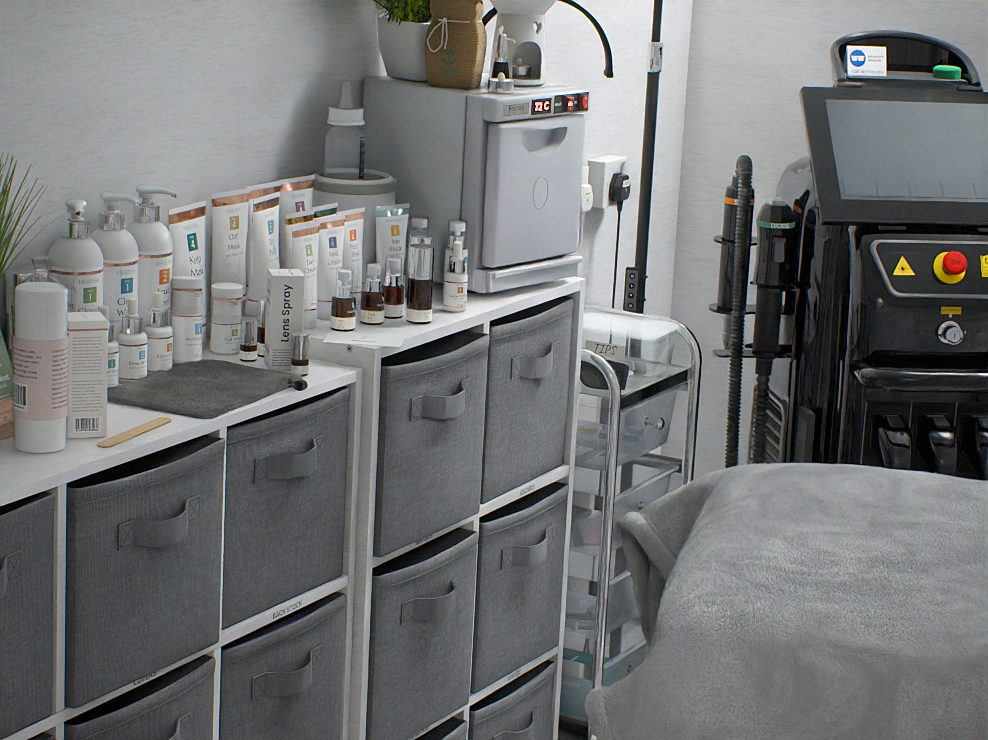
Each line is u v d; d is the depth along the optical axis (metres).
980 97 4.134
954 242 4.003
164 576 2.942
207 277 3.456
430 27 3.621
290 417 3.168
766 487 3.096
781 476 3.115
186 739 3.057
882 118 4.081
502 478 3.682
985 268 3.998
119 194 3.160
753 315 4.773
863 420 4.051
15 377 2.820
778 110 4.668
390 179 3.606
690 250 4.814
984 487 3.145
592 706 2.631
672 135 4.734
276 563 3.204
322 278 3.425
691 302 4.834
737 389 4.256
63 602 2.811
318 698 3.327
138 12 3.221
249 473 3.112
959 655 2.591
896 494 3.087
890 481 3.127
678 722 2.569
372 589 3.392
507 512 3.934
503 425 3.652
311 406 3.208
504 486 3.692
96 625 2.848
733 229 4.247
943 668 2.574
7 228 2.963
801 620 2.636
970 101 4.127
